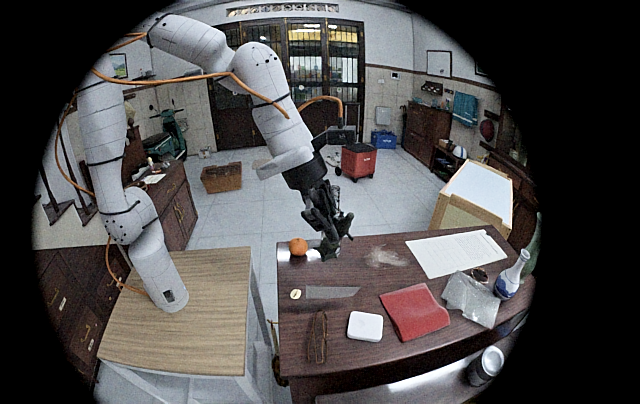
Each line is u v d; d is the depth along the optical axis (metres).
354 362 0.441
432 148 3.017
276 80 0.305
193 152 4.211
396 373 0.540
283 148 0.348
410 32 2.826
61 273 0.902
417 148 3.435
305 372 0.433
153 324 0.532
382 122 3.911
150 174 1.692
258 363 1.055
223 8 2.597
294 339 0.498
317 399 0.400
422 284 0.584
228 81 0.329
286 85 0.321
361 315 0.518
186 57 0.272
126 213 0.370
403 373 0.553
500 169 1.611
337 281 0.627
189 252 0.759
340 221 0.422
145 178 1.626
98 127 0.268
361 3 2.561
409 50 3.073
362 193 2.649
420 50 2.866
